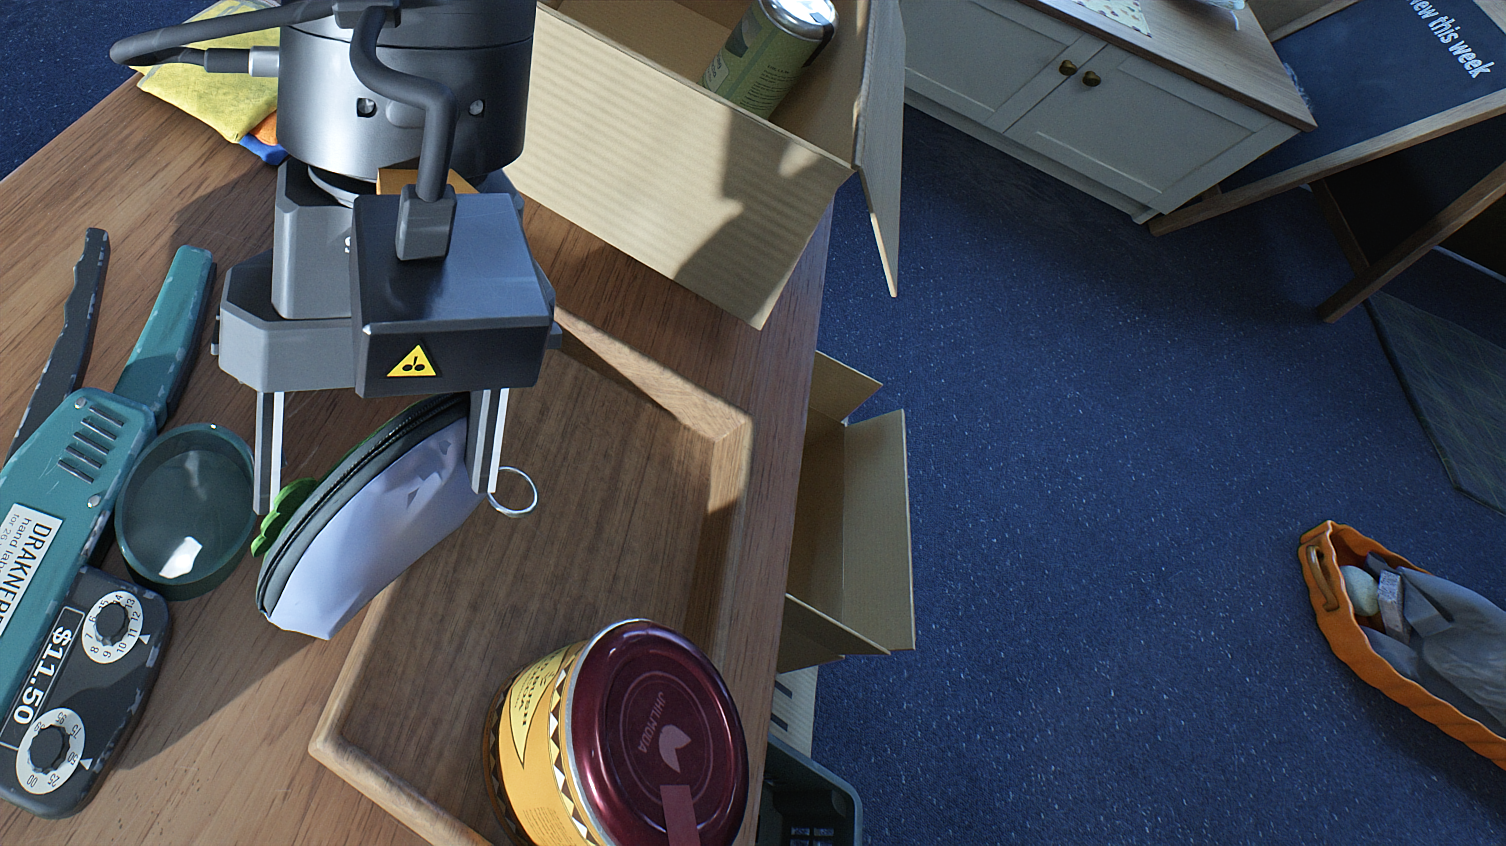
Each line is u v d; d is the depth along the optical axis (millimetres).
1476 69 1530
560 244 569
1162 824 1049
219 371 453
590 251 570
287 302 246
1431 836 1111
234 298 257
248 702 354
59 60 1537
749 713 393
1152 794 1071
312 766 344
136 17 1663
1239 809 1081
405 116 223
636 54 493
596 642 289
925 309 1581
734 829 256
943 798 1015
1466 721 1171
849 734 1042
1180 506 1394
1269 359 1696
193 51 259
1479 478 1580
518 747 313
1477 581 1421
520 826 318
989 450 1388
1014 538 1284
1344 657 1245
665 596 417
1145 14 1777
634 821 251
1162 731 1129
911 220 1752
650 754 265
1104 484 1391
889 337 1512
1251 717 1170
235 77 581
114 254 488
